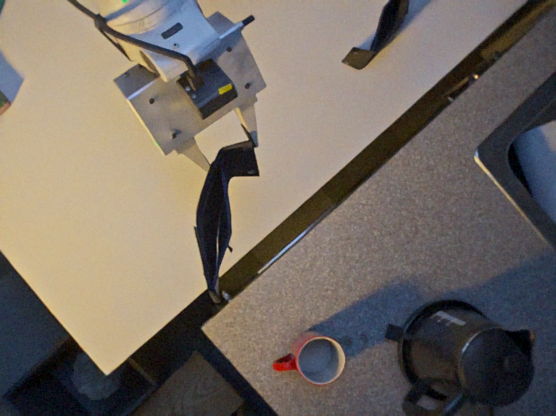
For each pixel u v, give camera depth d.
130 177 1.118
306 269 1.107
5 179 1.109
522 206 1.130
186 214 1.116
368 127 1.144
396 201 1.125
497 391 0.878
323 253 1.111
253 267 2.011
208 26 0.564
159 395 1.746
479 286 1.116
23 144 1.117
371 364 1.095
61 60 1.134
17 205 1.105
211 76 0.593
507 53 1.162
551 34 1.170
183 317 1.987
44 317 1.970
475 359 0.882
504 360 0.867
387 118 1.147
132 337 1.091
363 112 1.146
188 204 1.117
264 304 1.098
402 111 1.149
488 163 1.136
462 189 1.132
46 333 1.965
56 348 1.534
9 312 1.967
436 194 1.129
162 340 1.977
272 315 1.097
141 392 1.612
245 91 0.685
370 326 1.102
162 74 0.562
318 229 1.115
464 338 0.912
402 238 1.119
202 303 1.993
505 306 1.114
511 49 1.163
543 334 1.112
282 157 1.132
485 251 1.123
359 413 1.086
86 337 1.088
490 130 1.145
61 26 1.141
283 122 1.138
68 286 1.095
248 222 1.118
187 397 1.749
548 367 1.106
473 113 1.147
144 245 1.107
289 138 1.136
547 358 1.108
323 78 1.149
